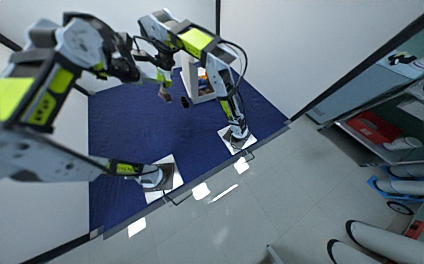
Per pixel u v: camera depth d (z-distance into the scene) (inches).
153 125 27.10
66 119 22.93
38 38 6.66
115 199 19.45
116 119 27.98
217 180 50.54
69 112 24.32
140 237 40.93
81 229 16.64
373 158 55.63
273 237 40.96
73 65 7.07
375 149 45.95
